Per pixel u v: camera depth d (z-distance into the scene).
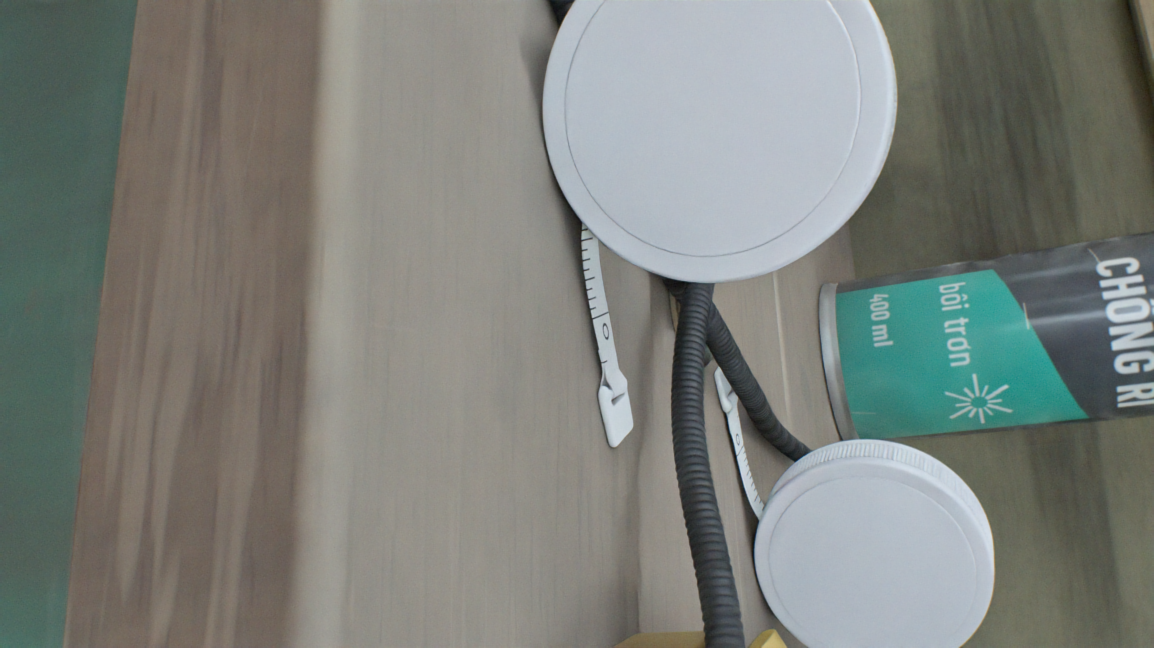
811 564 0.225
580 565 0.143
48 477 0.143
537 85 0.155
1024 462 0.477
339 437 0.097
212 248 0.107
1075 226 0.495
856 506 0.218
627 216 0.150
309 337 0.099
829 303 0.379
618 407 0.162
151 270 0.110
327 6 0.110
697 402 0.167
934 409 0.361
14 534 0.143
